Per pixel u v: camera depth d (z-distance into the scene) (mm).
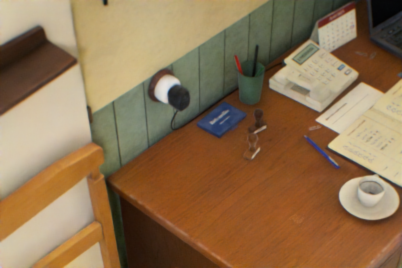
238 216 1848
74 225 1853
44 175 1604
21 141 1572
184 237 1818
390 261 1987
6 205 1560
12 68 1419
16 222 1595
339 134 2040
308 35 2327
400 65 2229
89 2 1588
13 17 1397
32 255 1793
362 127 2041
